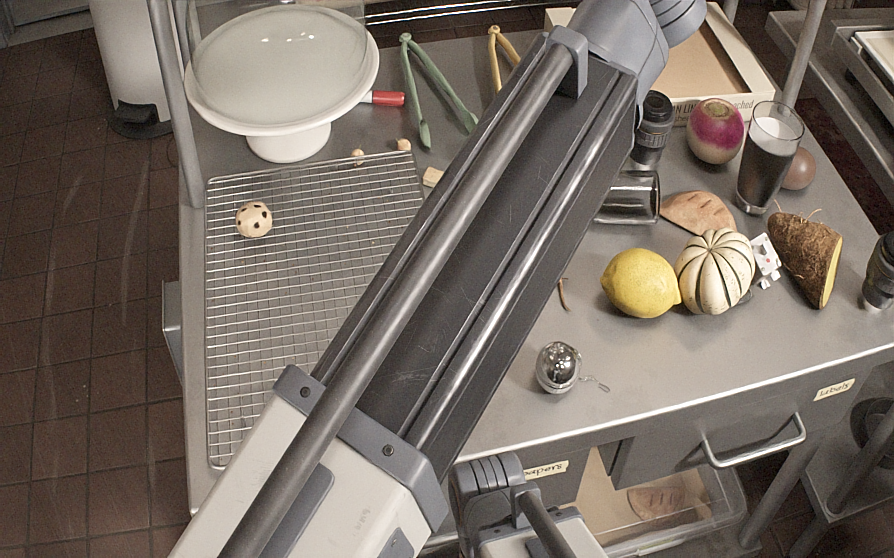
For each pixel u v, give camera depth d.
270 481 0.352
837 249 1.002
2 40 2.900
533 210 0.439
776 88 1.317
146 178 2.463
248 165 1.165
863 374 1.046
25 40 2.947
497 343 0.430
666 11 0.529
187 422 0.904
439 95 1.269
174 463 1.871
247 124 1.043
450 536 0.952
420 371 0.406
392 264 0.435
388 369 0.409
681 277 0.990
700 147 1.155
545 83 0.431
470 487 0.727
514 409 0.927
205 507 0.379
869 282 0.989
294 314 0.977
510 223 0.437
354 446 0.383
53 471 1.837
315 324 0.994
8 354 2.040
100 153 2.536
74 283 2.200
